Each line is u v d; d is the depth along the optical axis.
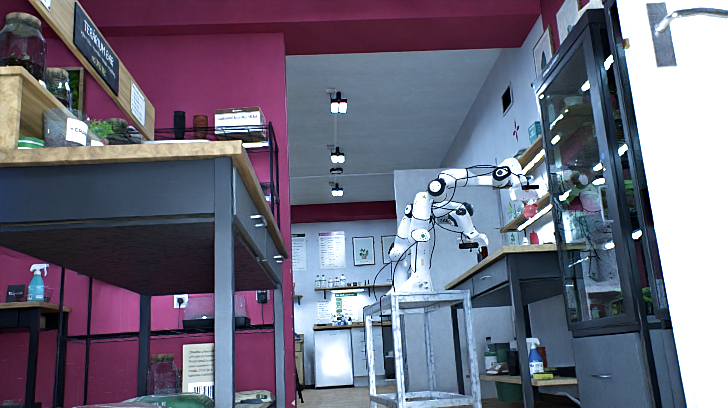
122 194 1.518
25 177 1.518
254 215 1.865
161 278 2.410
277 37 4.474
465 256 5.584
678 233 1.266
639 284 2.376
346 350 9.530
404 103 6.452
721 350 1.213
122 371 3.892
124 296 4.000
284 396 2.865
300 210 10.256
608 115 2.535
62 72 1.959
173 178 1.533
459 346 4.870
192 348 2.268
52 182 1.518
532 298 4.367
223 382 1.416
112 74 2.568
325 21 4.375
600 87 2.564
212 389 2.241
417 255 3.795
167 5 4.341
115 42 4.410
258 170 4.234
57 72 1.949
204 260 2.076
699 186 1.289
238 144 1.530
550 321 4.549
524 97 4.892
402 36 4.641
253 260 2.135
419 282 3.731
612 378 2.565
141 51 4.403
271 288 2.931
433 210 4.256
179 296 4.004
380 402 3.977
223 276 1.472
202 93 4.348
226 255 1.484
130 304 3.989
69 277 4.014
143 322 2.917
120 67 2.696
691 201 1.282
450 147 7.835
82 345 3.919
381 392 7.462
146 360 2.878
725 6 1.386
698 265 1.251
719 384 1.198
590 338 2.760
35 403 3.659
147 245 1.778
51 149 1.507
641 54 1.358
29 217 1.496
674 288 1.244
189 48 4.424
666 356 2.144
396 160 8.289
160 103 4.318
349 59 5.443
